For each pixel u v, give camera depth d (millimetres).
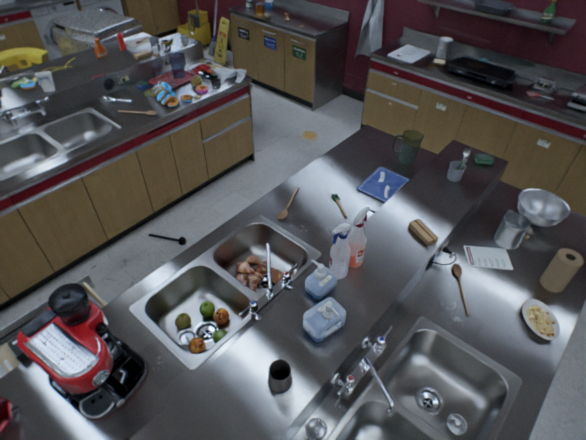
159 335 1749
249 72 5404
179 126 3298
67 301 1391
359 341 1585
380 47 4582
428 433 1477
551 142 3396
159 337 1740
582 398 2492
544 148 3457
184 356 1681
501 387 1642
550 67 3644
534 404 1560
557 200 2298
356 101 5219
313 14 4902
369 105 4417
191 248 2120
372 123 4515
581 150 3280
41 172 2572
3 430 1450
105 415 1491
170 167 3403
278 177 4045
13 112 2878
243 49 5253
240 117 3773
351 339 1589
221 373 1481
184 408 1388
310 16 4846
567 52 3526
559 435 2336
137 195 3271
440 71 3764
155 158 3240
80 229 3008
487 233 2232
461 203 2188
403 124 4258
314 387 1449
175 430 1337
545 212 2339
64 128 3075
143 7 6201
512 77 3545
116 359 1646
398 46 4196
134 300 1879
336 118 4898
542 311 1850
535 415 1531
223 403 1403
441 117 3935
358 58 4928
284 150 4388
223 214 3644
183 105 3221
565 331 1794
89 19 4498
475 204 2239
